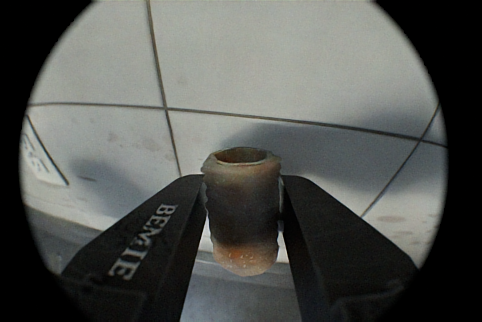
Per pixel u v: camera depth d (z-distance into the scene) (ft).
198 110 0.463
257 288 1.119
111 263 0.171
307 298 0.179
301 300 0.197
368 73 0.342
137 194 0.747
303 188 0.297
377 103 0.378
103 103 0.480
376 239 0.194
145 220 0.232
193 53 0.369
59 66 0.412
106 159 0.630
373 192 0.557
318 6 0.284
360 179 0.529
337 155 0.486
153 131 0.519
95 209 0.913
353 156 0.480
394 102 0.369
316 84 0.376
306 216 0.235
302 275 0.201
